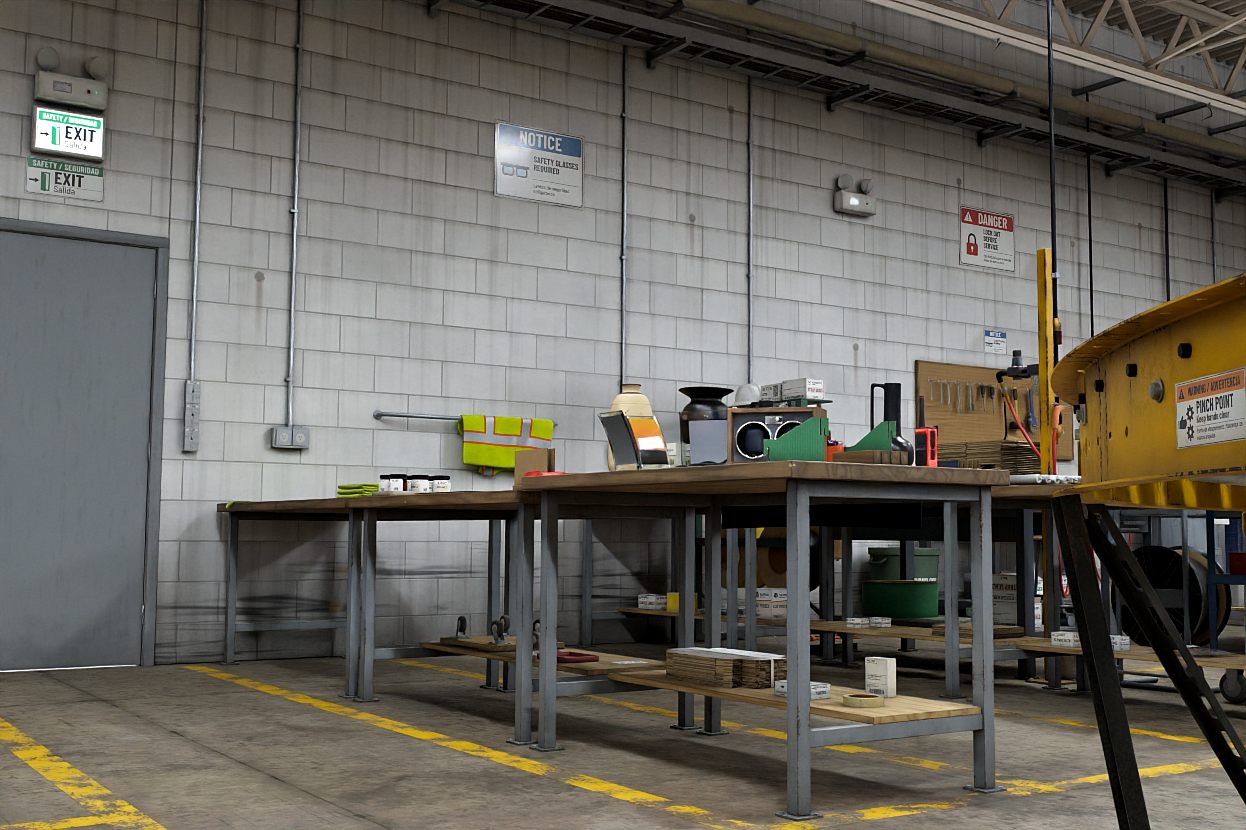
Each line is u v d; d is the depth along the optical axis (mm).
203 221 6975
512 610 5725
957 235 10117
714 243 8828
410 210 7631
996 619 6611
